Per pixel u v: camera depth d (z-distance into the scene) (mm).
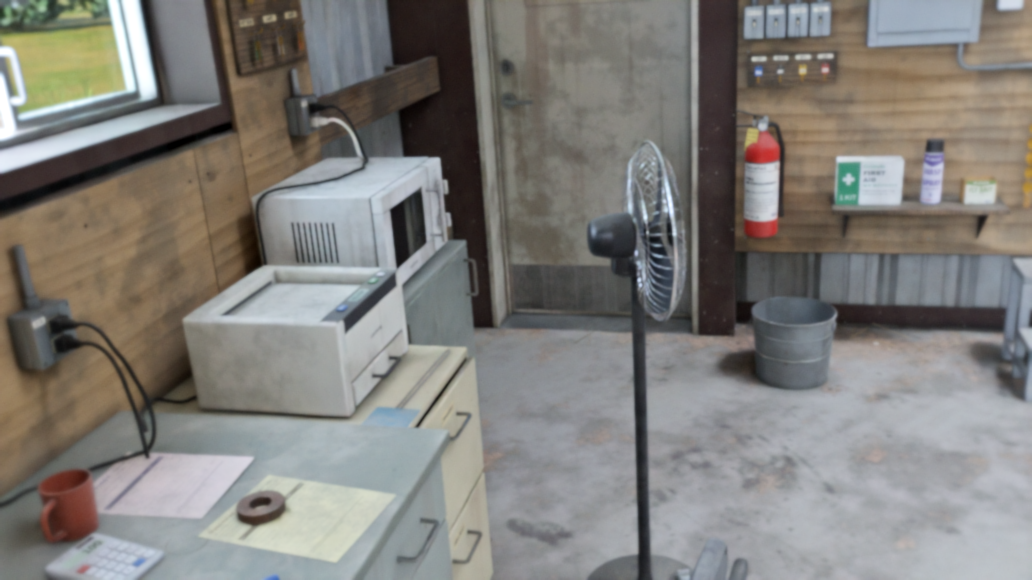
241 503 1646
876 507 2867
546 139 4234
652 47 3993
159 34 2441
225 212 2465
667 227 2268
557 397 3690
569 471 3168
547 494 3045
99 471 1826
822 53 3636
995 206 3546
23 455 1821
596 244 2180
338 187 2515
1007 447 3145
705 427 3392
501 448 3343
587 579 2608
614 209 4266
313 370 2022
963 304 4088
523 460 3255
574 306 4468
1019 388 3527
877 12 3477
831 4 3589
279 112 2723
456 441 2257
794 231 3903
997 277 3987
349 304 2076
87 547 1553
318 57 3424
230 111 2502
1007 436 3211
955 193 3707
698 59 3787
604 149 4186
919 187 3731
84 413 1977
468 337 2984
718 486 3027
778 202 3880
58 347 1809
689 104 4034
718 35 3739
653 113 4083
